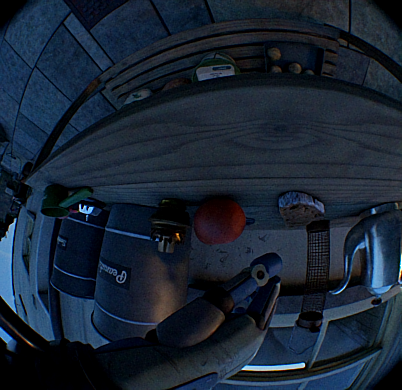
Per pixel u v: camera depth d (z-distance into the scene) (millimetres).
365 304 201
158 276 249
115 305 202
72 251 326
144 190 199
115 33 360
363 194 120
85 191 211
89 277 330
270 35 298
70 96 690
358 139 56
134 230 264
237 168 119
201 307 57
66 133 1103
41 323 637
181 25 374
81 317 553
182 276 294
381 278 91
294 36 265
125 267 234
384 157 55
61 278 280
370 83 301
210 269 498
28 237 1632
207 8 286
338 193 132
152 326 203
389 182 78
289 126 68
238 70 382
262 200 185
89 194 223
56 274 282
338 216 226
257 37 322
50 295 551
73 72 510
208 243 268
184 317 52
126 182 176
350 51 227
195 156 110
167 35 424
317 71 361
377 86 278
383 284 83
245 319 54
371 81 285
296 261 413
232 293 65
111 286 218
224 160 110
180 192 190
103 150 109
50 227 1277
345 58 283
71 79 555
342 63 321
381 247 112
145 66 487
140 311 207
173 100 65
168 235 190
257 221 315
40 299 759
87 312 558
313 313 216
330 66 312
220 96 59
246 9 263
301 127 66
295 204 144
